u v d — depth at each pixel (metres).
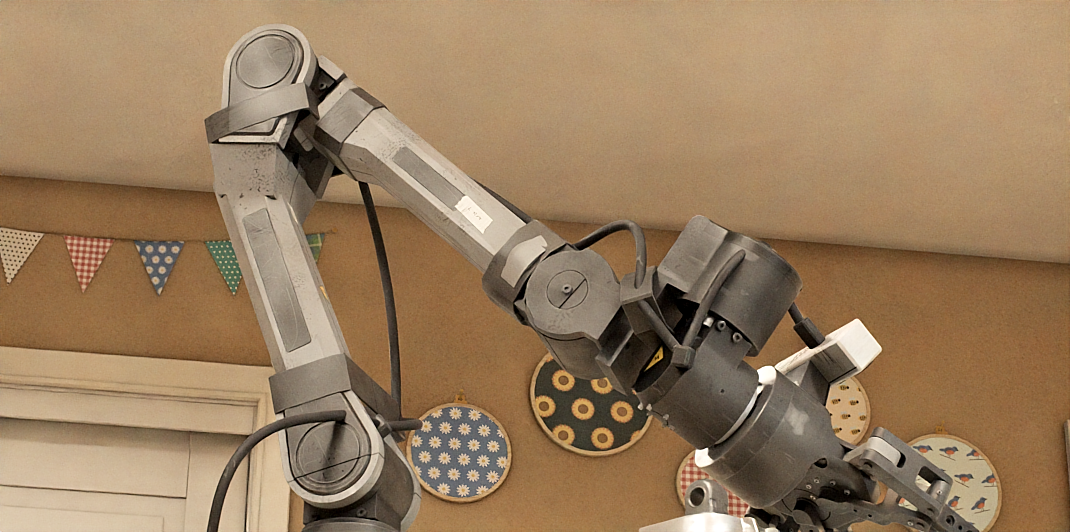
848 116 3.790
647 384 1.354
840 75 3.673
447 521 3.851
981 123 3.806
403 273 4.039
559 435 3.944
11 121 3.825
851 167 3.947
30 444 3.854
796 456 1.346
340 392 1.378
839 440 1.360
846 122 3.808
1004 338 4.180
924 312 4.176
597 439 3.953
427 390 3.949
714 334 1.350
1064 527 4.033
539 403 3.964
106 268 3.950
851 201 4.059
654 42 3.590
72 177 4.001
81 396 3.843
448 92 3.732
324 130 1.485
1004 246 4.212
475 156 3.924
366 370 3.947
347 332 3.972
